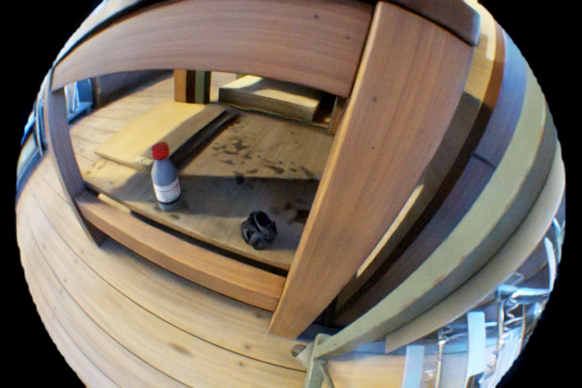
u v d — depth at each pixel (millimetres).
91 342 314
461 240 116
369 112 133
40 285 299
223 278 372
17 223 310
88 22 76
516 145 71
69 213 577
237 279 376
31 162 606
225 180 524
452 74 97
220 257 400
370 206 181
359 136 146
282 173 579
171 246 392
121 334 384
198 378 374
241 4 107
